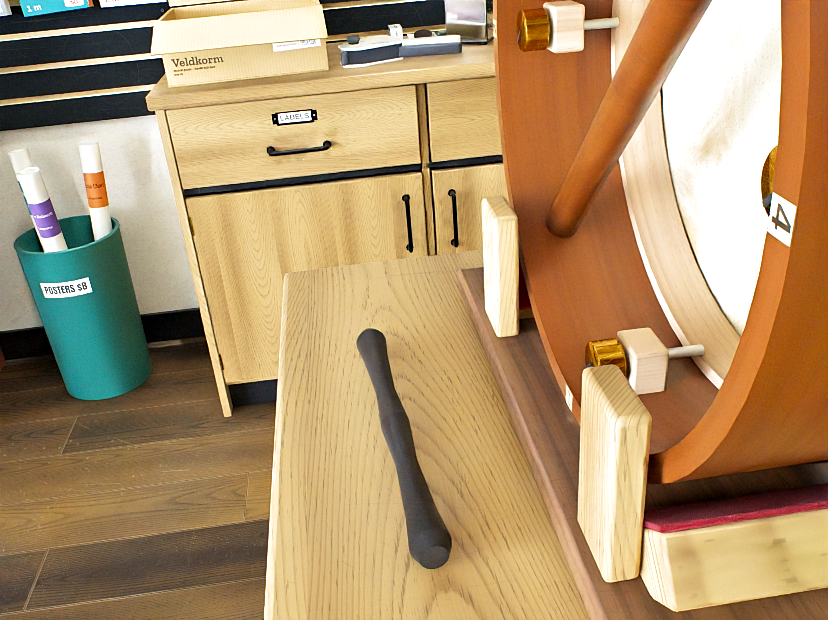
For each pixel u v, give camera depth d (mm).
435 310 588
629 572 325
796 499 319
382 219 1761
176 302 2282
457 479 418
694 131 482
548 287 496
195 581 1477
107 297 1961
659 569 307
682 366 444
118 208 2135
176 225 2176
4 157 2036
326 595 354
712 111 456
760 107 405
